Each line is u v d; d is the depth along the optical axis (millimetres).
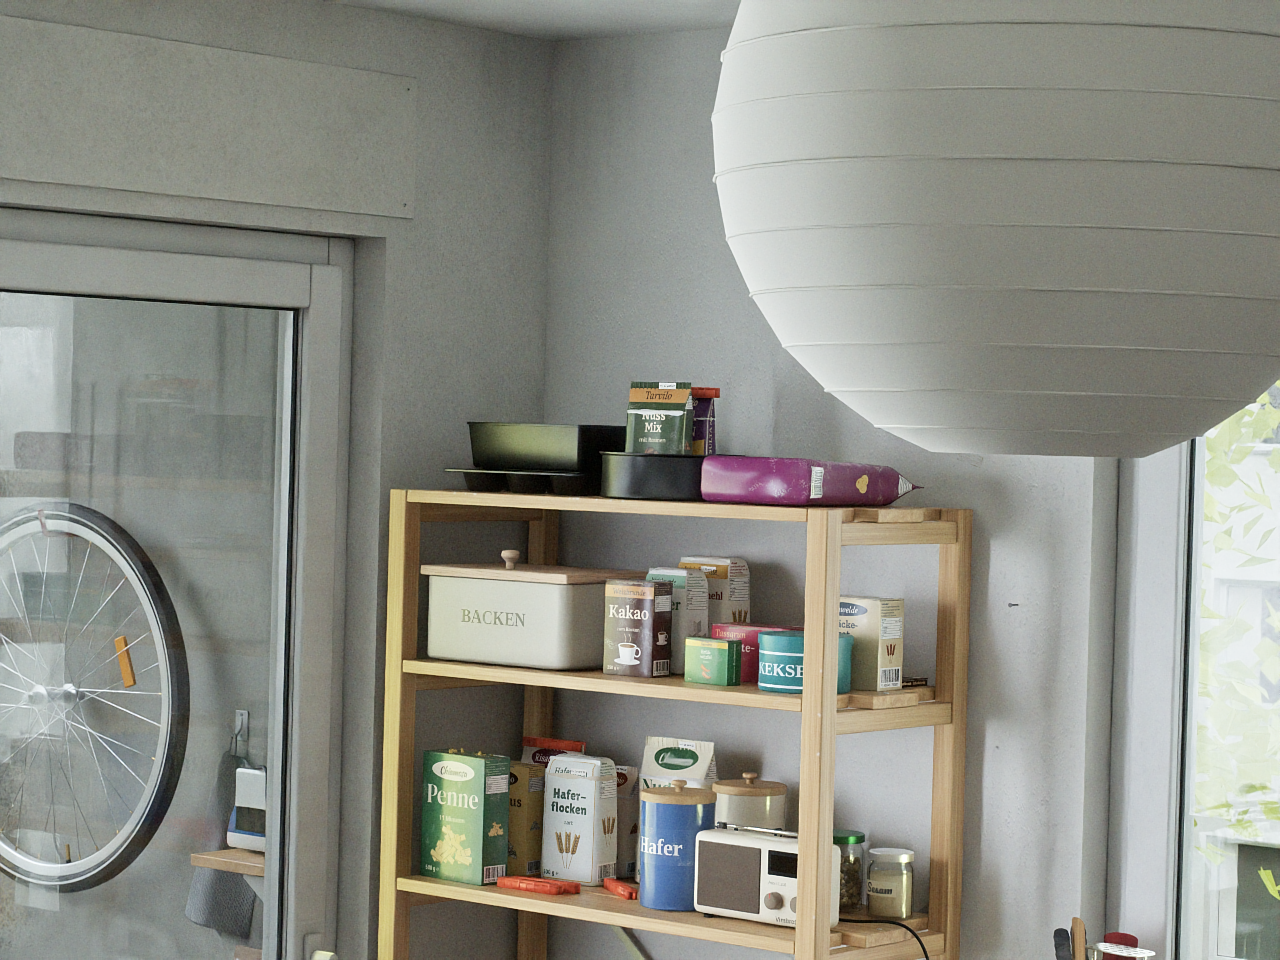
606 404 4725
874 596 4400
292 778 4491
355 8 4463
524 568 4479
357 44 4469
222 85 4259
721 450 4580
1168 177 1647
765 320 4529
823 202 1707
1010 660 4252
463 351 4662
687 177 4625
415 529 4517
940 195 1663
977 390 1722
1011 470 4252
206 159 4241
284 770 4496
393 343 4546
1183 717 4153
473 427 4535
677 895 4253
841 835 4297
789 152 1720
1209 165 1650
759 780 4462
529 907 4340
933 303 1691
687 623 4364
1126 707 4204
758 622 4534
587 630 4381
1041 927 4217
